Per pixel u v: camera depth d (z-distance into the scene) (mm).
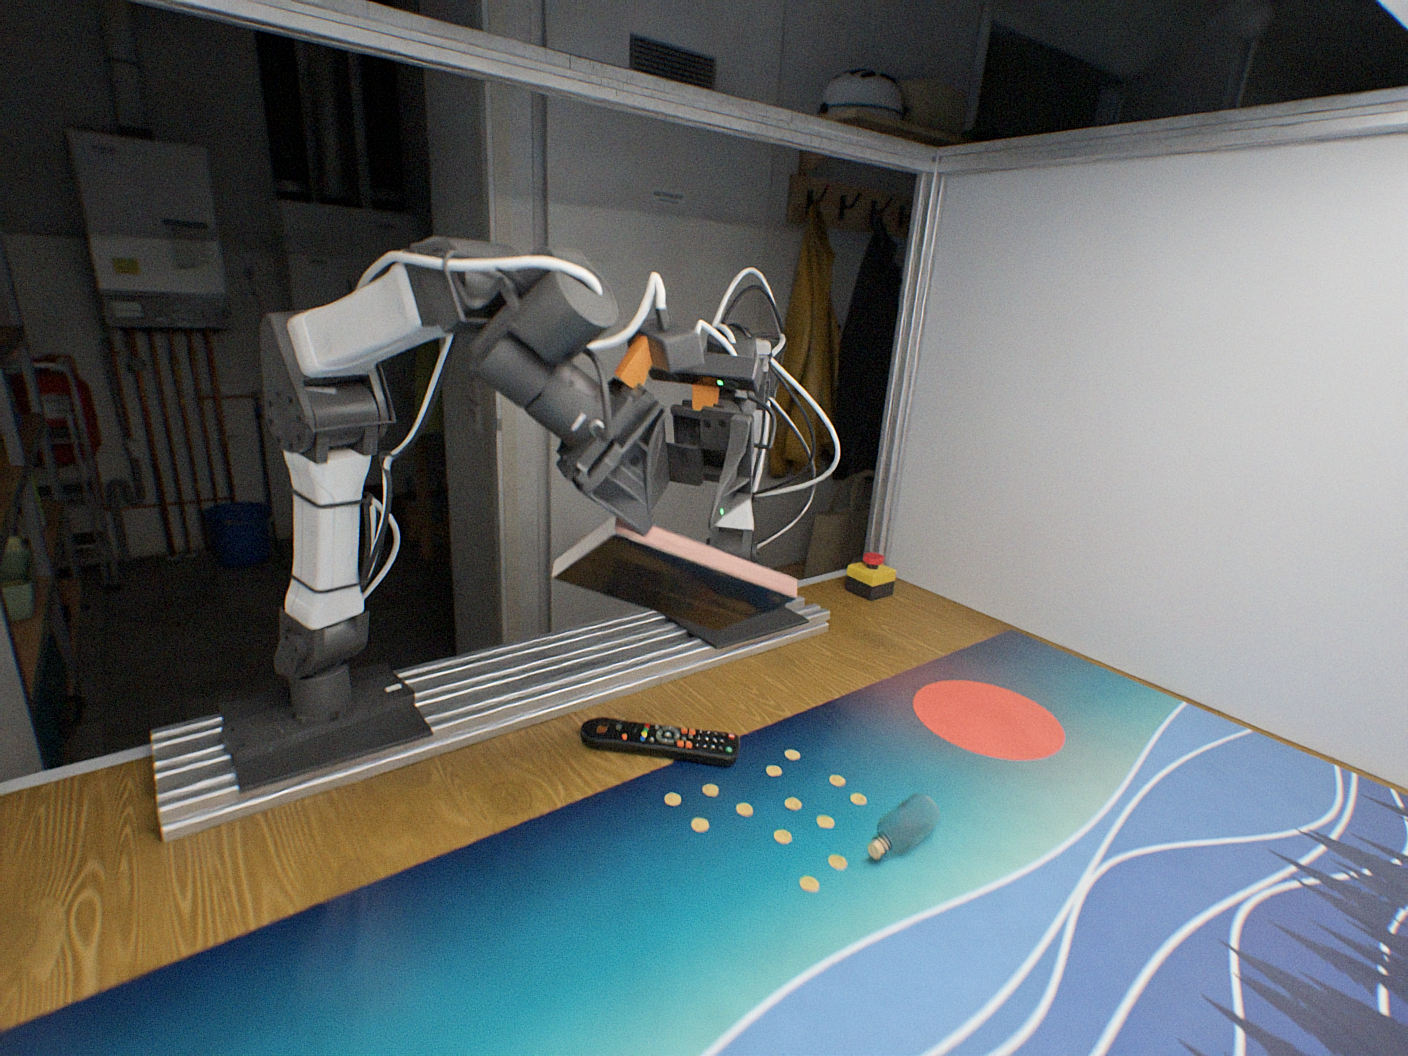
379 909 686
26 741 1409
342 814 803
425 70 1999
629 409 598
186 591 3275
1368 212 910
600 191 1837
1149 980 663
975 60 2494
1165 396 1115
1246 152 996
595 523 2115
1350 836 866
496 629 2131
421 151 3825
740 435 788
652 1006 610
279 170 3374
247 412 3703
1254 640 1071
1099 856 807
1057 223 1203
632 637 1152
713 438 821
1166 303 1096
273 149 3352
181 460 3599
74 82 3021
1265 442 1025
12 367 2750
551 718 994
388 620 3116
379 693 929
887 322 2391
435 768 885
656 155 1898
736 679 1126
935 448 1451
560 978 629
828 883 747
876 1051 585
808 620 1235
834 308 2457
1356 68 3910
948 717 1057
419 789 848
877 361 2411
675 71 1861
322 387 715
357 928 666
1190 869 798
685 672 1120
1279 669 1052
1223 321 1043
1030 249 1244
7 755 1327
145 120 3040
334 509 756
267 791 803
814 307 2239
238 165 3402
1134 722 1074
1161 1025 622
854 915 711
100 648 2769
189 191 3077
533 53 867
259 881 711
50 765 1849
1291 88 3965
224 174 3382
